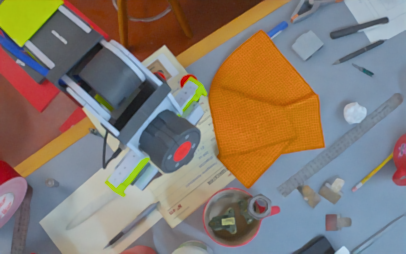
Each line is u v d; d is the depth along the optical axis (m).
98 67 0.439
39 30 0.476
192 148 0.508
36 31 0.476
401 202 0.842
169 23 1.969
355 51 0.894
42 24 0.477
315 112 0.869
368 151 0.862
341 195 0.831
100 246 0.826
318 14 0.917
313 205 0.836
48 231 0.831
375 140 0.866
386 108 0.877
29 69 0.936
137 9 1.983
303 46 0.903
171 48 1.946
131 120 0.444
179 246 0.751
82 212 0.834
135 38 1.955
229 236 0.825
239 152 0.850
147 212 0.829
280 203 0.843
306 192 0.823
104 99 0.475
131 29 1.964
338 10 0.920
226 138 0.851
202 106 0.878
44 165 0.856
